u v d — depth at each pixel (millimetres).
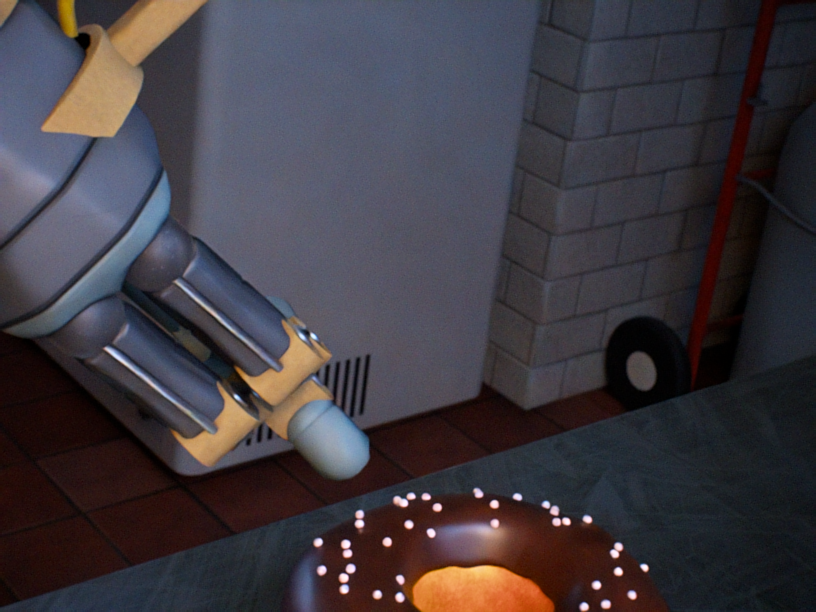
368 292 2155
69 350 300
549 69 2283
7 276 286
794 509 511
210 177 1908
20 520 2023
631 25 2252
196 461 2084
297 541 460
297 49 1906
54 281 287
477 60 2105
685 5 2309
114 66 301
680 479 521
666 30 2305
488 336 2362
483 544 406
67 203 283
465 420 2416
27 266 284
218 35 1832
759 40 2198
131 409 2161
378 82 2010
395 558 387
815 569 479
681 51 2346
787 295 2284
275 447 2165
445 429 2381
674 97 2380
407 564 390
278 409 372
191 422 322
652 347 2422
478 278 2287
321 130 1983
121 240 288
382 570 379
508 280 2443
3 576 1908
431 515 406
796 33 2509
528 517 408
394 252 2155
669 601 454
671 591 459
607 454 531
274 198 1980
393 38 1996
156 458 2206
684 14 2316
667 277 2559
